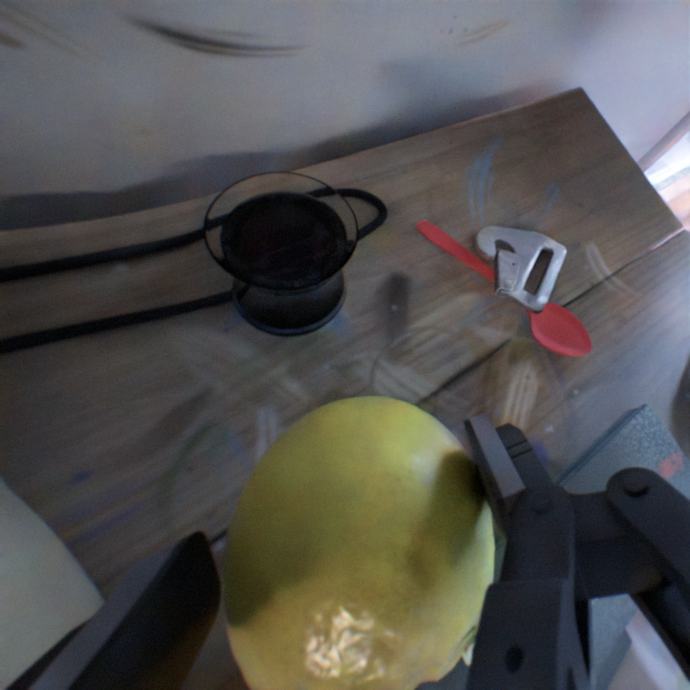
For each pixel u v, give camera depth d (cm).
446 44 32.6
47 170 25.6
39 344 22.9
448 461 12.4
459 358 30.2
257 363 25.5
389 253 31.1
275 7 23.0
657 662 28.0
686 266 41.8
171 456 22.9
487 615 6.9
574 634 7.5
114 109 23.8
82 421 22.6
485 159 37.4
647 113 78.9
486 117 39.2
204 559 11.4
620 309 37.0
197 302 25.1
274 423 24.8
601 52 48.1
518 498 9.7
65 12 20.4
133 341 24.1
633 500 9.0
